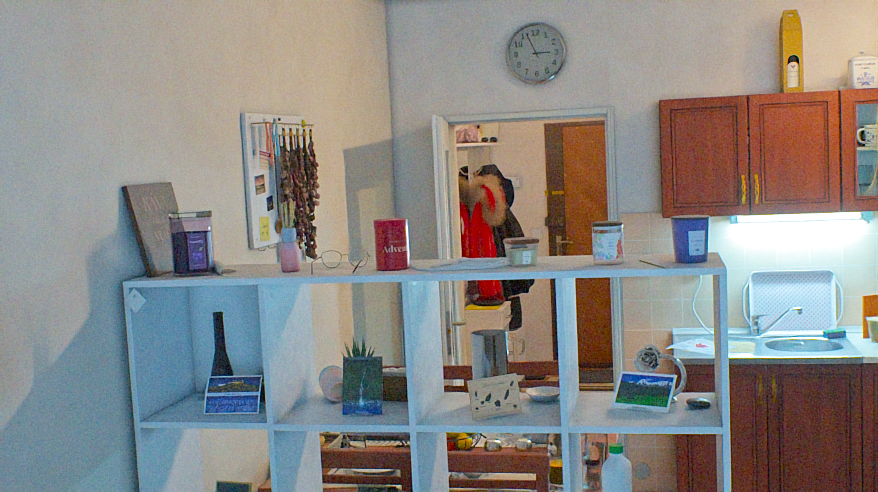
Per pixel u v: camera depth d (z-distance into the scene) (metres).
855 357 4.394
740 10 4.918
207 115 3.166
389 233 2.531
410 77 5.294
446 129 4.975
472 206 7.273
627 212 5.129
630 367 5.198
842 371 4.437
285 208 2.644
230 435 3.265
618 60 5.064
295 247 2.622
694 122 4.716
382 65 5.194
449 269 2.480
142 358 2.658
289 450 2.659
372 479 3.073
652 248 5.115
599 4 5.056
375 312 4.942
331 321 4.288
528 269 2.429
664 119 4.737
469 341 6.958
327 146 4.301
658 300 5.135
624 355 5.204
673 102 4.721
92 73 2.526
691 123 4.719
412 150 5.331
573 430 2.394
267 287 2.544
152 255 2.681
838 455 4.482
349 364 2.626
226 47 3.320
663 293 5.126
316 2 4.212
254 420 2.591
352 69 4.683
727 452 2.323
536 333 8.440
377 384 2.605
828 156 4.605
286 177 3.630
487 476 3.315
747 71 4.940
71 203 2.420
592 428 2.384
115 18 2.640
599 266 2.419
